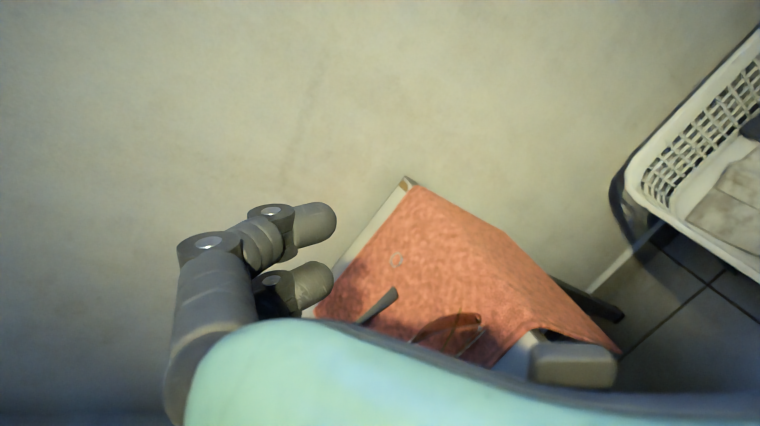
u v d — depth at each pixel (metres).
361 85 0.551
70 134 0.457
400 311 0.561
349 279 0.650
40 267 0.528
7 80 0.413
